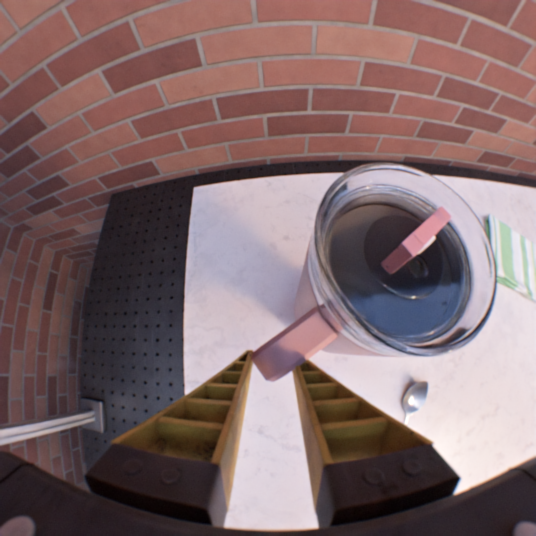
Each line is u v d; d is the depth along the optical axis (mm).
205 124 448
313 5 215
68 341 910
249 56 307
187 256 394
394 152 543
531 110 292
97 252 420
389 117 433
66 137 379
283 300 354
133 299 375
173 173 584
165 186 463
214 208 426
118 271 398
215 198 434
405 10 197
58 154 415
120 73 288
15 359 580
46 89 254
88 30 191
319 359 318
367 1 197
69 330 931
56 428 209
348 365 311
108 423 298
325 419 67
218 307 358
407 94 364
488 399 255
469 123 398
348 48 287
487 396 257
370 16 221
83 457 766
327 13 227
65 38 186
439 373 287
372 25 236
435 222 77
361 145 528
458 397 268
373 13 215
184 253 398
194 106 399
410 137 484
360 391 295
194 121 436
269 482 256
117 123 393
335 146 535
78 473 689
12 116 266
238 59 311
